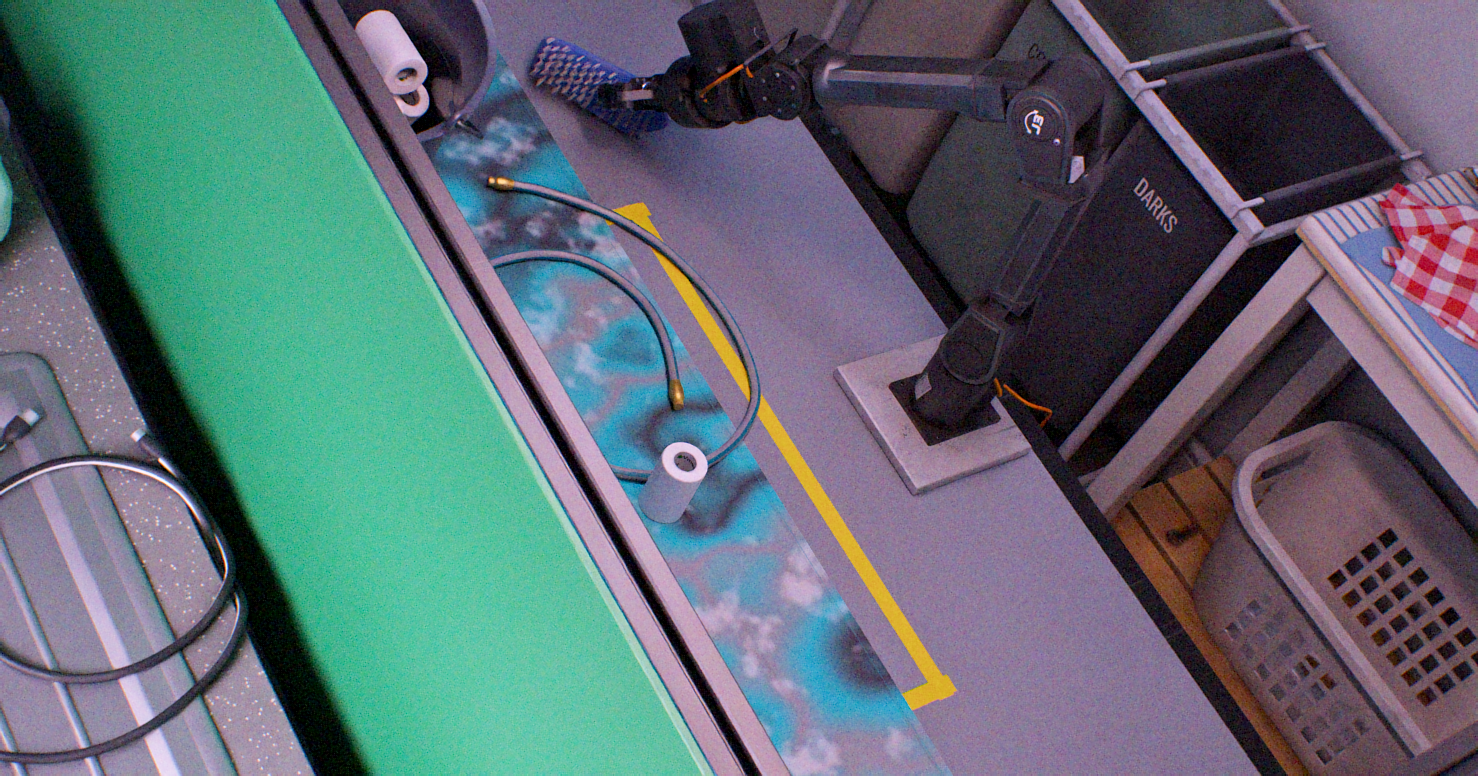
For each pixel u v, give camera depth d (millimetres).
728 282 1926
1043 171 1606
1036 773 1690
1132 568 1882
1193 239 2378
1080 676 1774
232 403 1420
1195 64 2453
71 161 1620
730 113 1795
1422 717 2602
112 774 1266
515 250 1853
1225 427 2912
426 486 1145
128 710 1297
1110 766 1723
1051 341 2640
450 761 1230
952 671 1727
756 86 1747
